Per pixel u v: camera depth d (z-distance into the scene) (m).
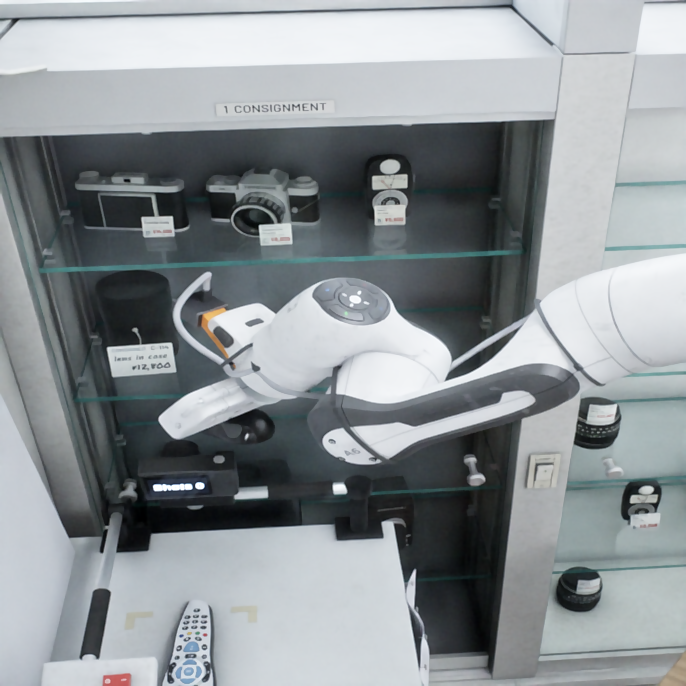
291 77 1.090
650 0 1.332
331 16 1.287
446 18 1.269
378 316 0.960
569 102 1.130
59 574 1.284
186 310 1.120
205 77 1.083
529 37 1.174
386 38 1.178
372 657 1.199
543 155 1.208
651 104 1.139
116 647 1.217
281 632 1.235
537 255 1.274
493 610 1.790
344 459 0.972
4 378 1.280
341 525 1.398
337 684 1.164
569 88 1.119
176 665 1.162
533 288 1.309
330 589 1.299
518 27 1.220
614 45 1.091
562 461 1.500
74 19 1.289
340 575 1.322
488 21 1.251
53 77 1.072
